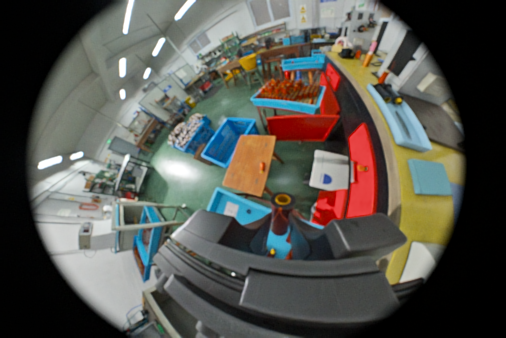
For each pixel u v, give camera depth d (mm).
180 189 1389
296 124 607
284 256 281
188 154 1671
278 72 1868
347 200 268
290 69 792
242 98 1784
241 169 503
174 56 2761
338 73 348
